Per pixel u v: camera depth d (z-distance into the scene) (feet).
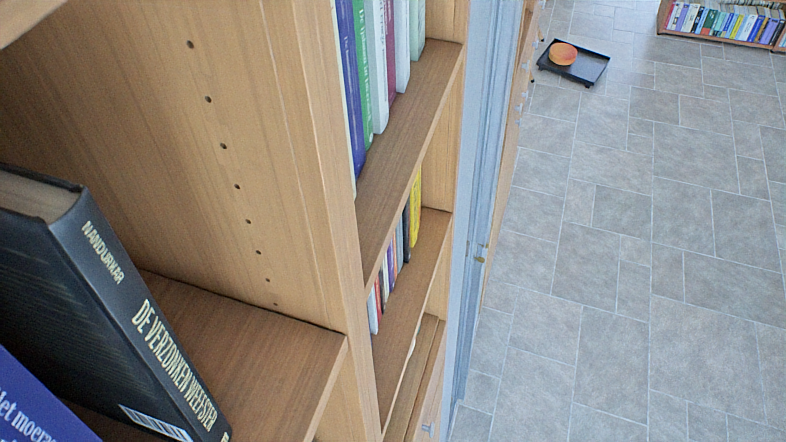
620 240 9.700
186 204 1.270
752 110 11.796
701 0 13.090
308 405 1.322
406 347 2.509
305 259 1.256
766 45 12.995
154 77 1.003
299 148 1.000
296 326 1.460
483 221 5.047
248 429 1.290
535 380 8.110
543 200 10.351
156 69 0.986
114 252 0.780
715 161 10.859
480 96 3.297
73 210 0.695
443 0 2.177
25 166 1.414
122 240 1.517
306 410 1.314
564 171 10.815
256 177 1.106
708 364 8.182
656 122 11.647
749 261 9.327
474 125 3.297
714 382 8.004
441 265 3.377
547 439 7.567
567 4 14.783
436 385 4.009
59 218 0.683
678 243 9.614
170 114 1.061
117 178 1.296
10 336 1.107
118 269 0.793
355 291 1.412
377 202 1.731
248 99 0.958
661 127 11.542
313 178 1.046
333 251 1.194
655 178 10.618
